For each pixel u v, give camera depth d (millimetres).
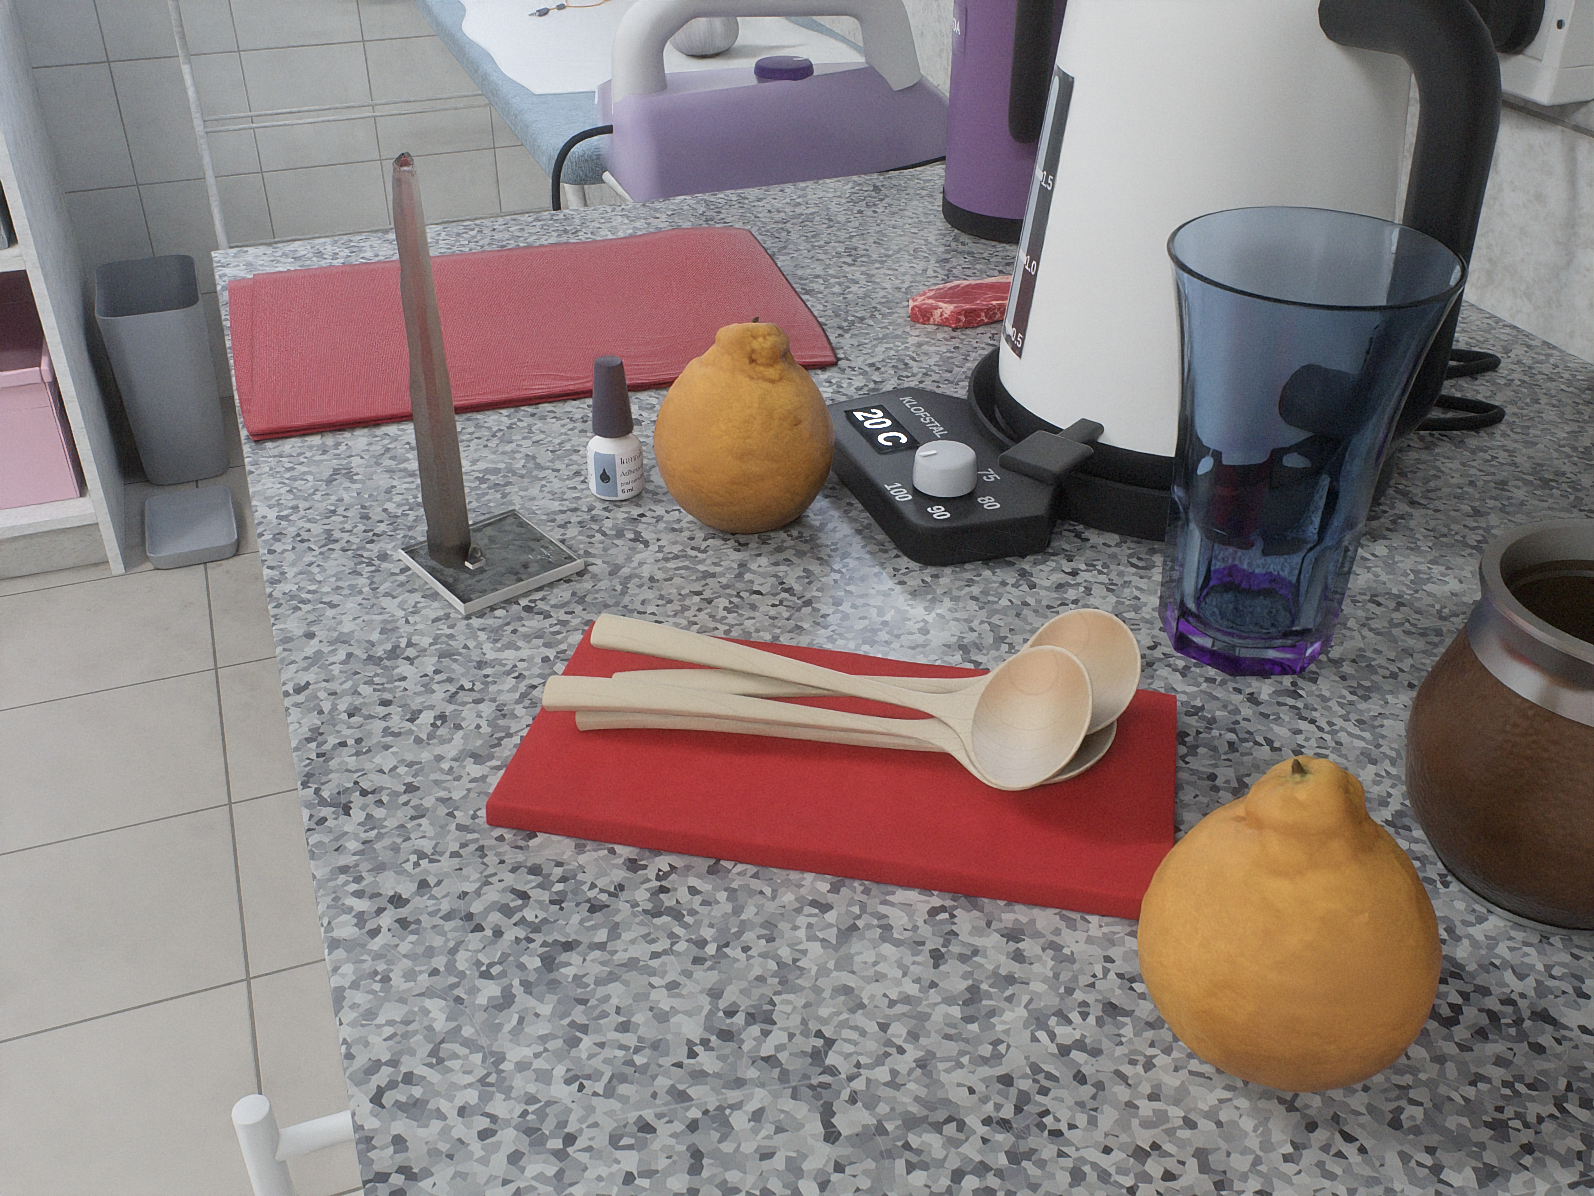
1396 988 343
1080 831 441
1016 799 452
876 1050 386
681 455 574
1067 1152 360
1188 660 529
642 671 489
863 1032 390
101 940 1651
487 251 853
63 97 2454
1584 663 367
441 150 2707
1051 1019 394
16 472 2203
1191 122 533
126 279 2556
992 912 427
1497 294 789
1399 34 481
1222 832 362
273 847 1776
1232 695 512
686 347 744
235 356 734
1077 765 451
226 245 2268
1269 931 342
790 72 1044
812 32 1408
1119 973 407
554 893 433
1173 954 358
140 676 2061
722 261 833
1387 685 517
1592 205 723
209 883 1726
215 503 2455
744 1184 353
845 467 626
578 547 593
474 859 445
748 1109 370
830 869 437
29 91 2313
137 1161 1416
